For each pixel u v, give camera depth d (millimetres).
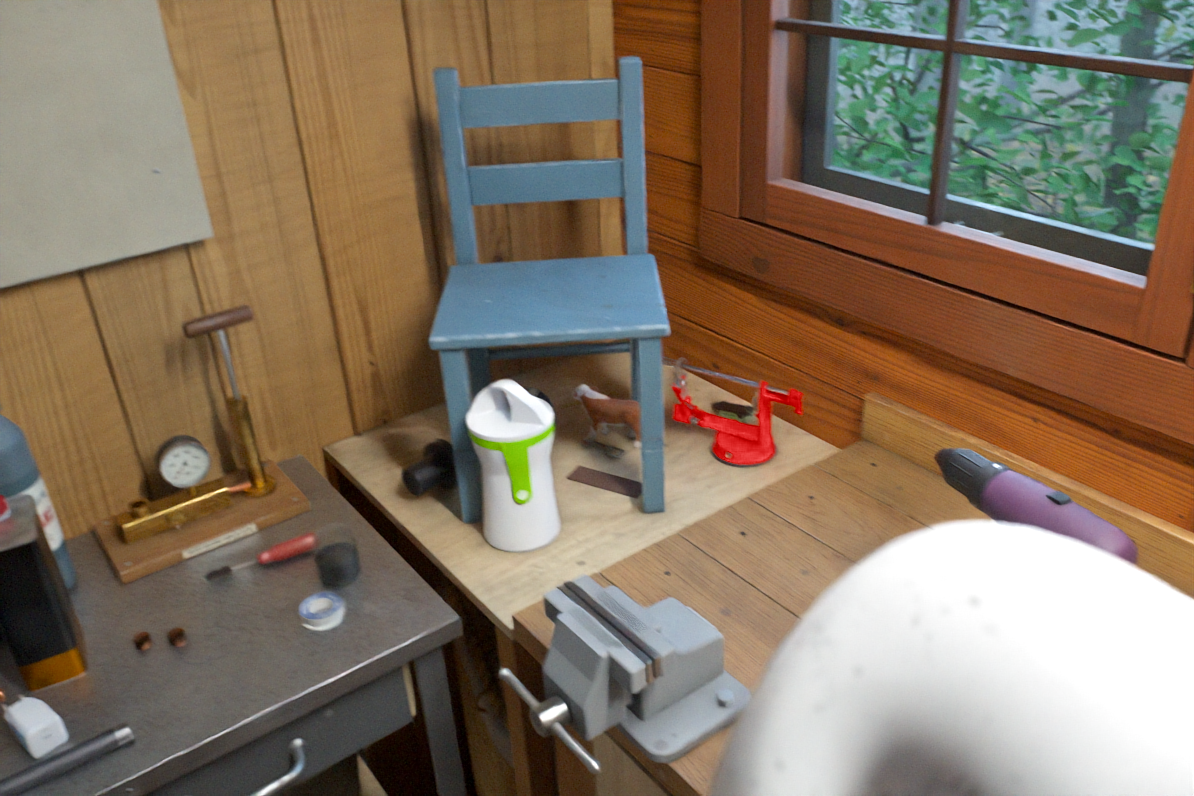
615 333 1262
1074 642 187
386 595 1277
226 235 1405
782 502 1341
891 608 211
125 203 1281
